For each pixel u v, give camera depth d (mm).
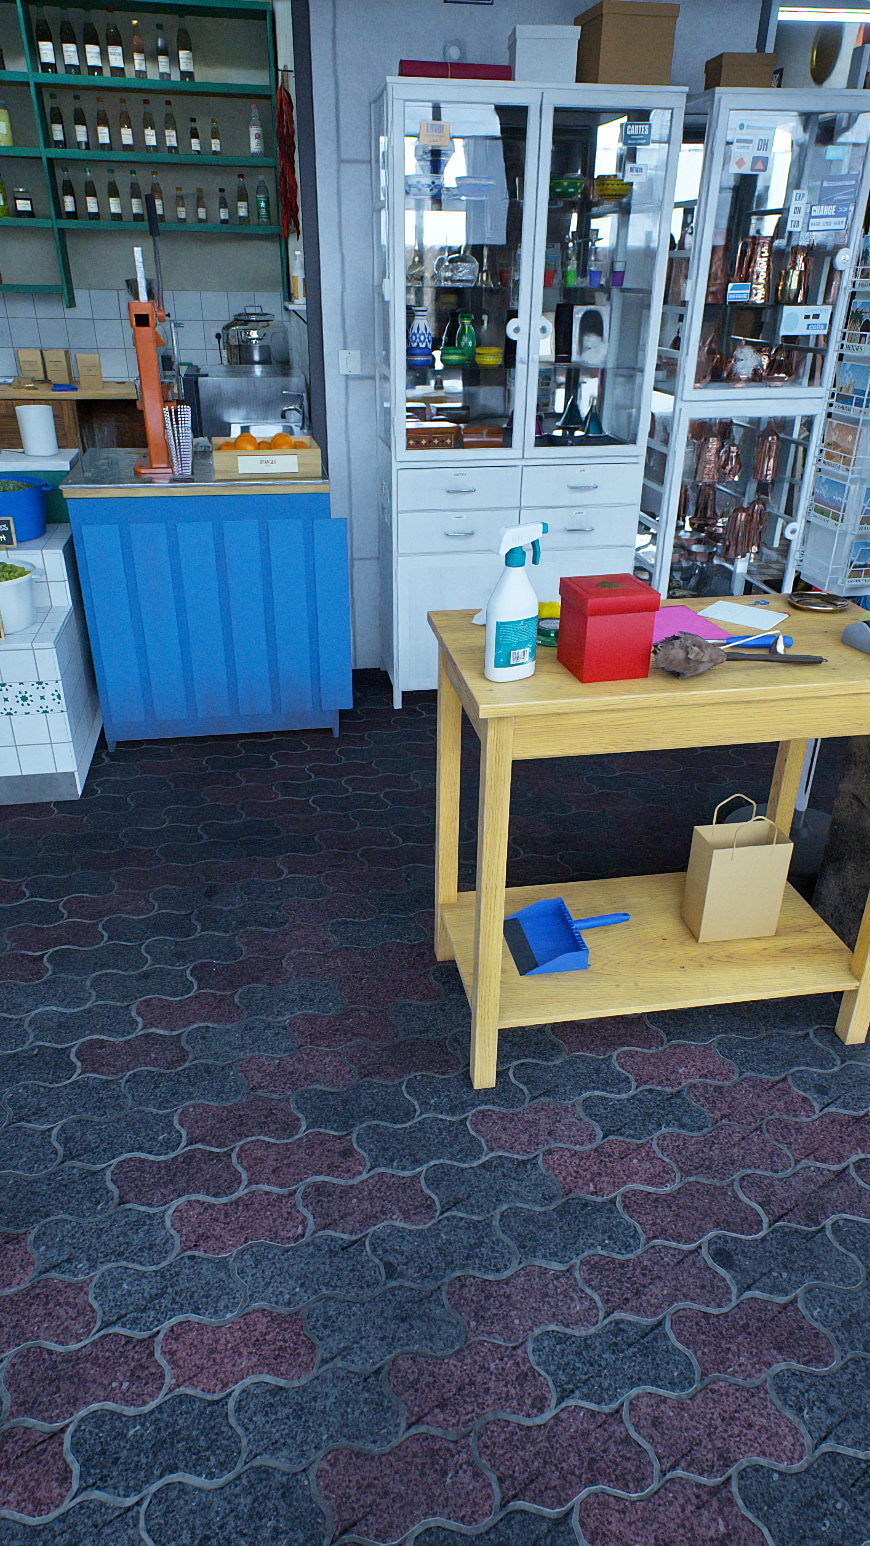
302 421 4122
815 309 3293
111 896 2581
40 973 2299
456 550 3443
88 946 2391
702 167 3066
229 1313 1562
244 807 3012
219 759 3306
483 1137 1875
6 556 3007
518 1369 1488
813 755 2714
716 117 3003
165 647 3187
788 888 2340
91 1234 1687
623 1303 1582
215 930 2451
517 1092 1977
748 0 3264
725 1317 1565
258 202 5250
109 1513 1323
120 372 5669
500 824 1702
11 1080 2001
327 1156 1832
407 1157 1831
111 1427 1415
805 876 2681
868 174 3132
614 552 3550
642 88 2931
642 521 3729
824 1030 2149
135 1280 1612
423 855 2772
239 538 3071
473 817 2968
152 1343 1521
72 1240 1677
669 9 2917
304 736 3477
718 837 2147
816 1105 1961
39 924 2471
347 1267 1633
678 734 1691
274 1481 1354
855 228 3196
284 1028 2138
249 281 5577
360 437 3656
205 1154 1836
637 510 3512
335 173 3271
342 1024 2149
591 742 1668
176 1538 1297
